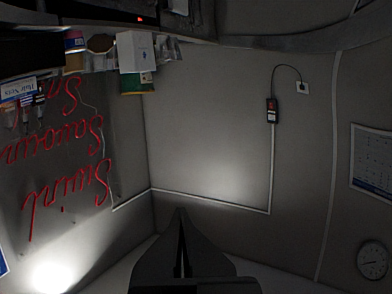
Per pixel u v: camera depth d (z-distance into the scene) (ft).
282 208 6.736
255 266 7.872
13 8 1.971
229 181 7.210
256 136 6.124
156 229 9.547
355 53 3.712
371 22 3.497
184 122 6.971
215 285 0.460
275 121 5.532
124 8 2.909
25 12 2.052
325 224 6.223
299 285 7.106
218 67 5.534
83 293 7.625
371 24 3.503
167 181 8.311
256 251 7.833
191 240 0.557
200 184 7.753
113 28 3.055
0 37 1.975
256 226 7.441
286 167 6.111
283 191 6.486
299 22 3.892
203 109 6.472
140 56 3.746
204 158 7.254
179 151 7.550
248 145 6.374
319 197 5.981
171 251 0.534
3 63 2.216
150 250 0.542
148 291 0.472
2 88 2.594
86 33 3.123
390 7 3.397
